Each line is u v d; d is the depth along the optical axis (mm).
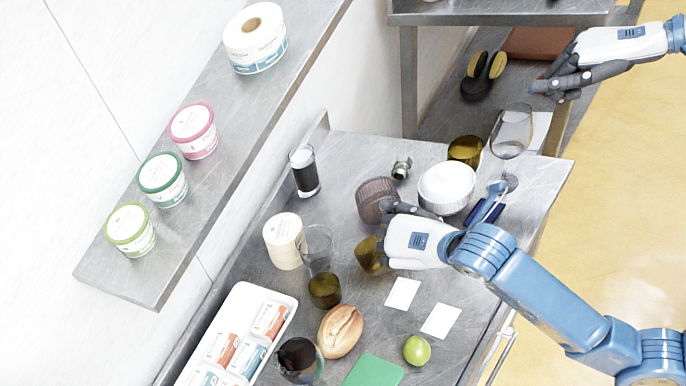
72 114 1007
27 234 1038
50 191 1039
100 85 1029
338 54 1635
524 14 1448
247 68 1130
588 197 2047
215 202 1053
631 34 1001
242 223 1604
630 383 1021
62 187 1056
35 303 1122
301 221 1563
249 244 1544
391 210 1167
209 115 1059
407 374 1273
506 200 1322
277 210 1588
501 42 2165
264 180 1601
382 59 1865
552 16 1415
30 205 1017
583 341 995
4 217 985
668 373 970
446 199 1301
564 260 2003
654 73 2108
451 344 1255
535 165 1322
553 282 953
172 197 1077
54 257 1111
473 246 937
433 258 1051
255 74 1135
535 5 1440
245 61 1116
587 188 2061
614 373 1032
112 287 1091
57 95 968
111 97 1060
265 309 1458
